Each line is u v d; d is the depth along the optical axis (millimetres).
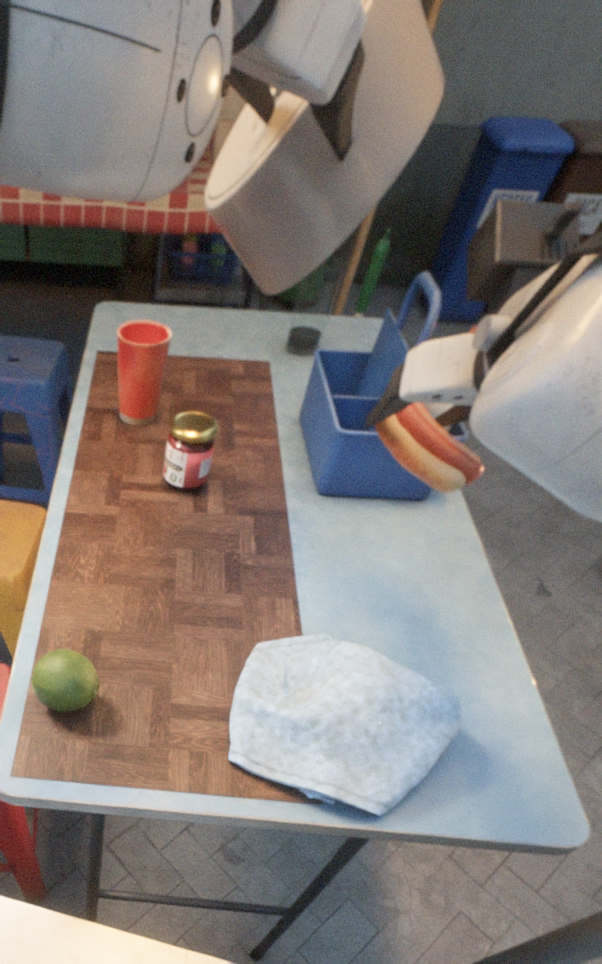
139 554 712
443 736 524
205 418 729
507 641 648
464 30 2319
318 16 301
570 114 2478
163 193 269
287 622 655
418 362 450
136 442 840
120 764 553
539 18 2279
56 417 1603
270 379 942
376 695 519
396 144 405
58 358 1573
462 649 641
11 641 1243
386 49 374
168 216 1394
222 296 2530
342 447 722
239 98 1471
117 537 728
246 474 803
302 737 533
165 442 841
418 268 2953
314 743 530
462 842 527
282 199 428
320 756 530
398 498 778
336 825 525
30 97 205
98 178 237
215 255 2504
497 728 585
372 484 762
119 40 205
